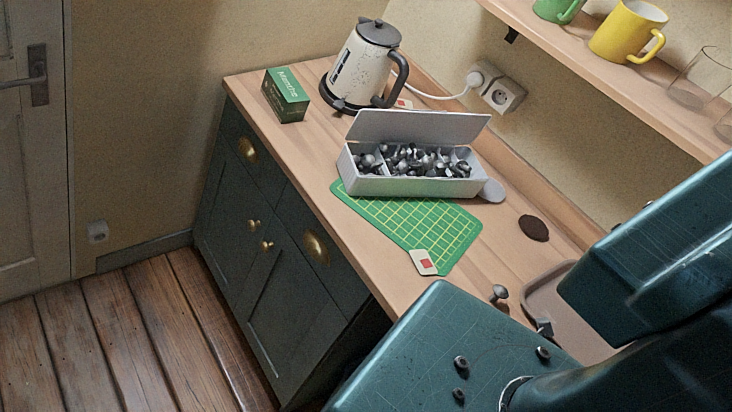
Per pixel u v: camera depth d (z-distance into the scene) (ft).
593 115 3.762
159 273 6.489
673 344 0.718
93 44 4.015
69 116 4.424
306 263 4.360
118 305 6.126
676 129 2.813
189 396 5.528
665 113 2.906
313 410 5.607
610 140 3.698
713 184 0.780
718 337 0.672
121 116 4.692
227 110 5.056
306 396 5.348
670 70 3.251
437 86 4.845
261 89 4.773
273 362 5.347
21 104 4.114
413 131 4.111
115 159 5.067
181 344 5.905
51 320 5.888
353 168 3.945
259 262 5.111
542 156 4.155
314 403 5.660
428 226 3.926
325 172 4.184
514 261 3.820
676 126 2.832
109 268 6.353
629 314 0.811
